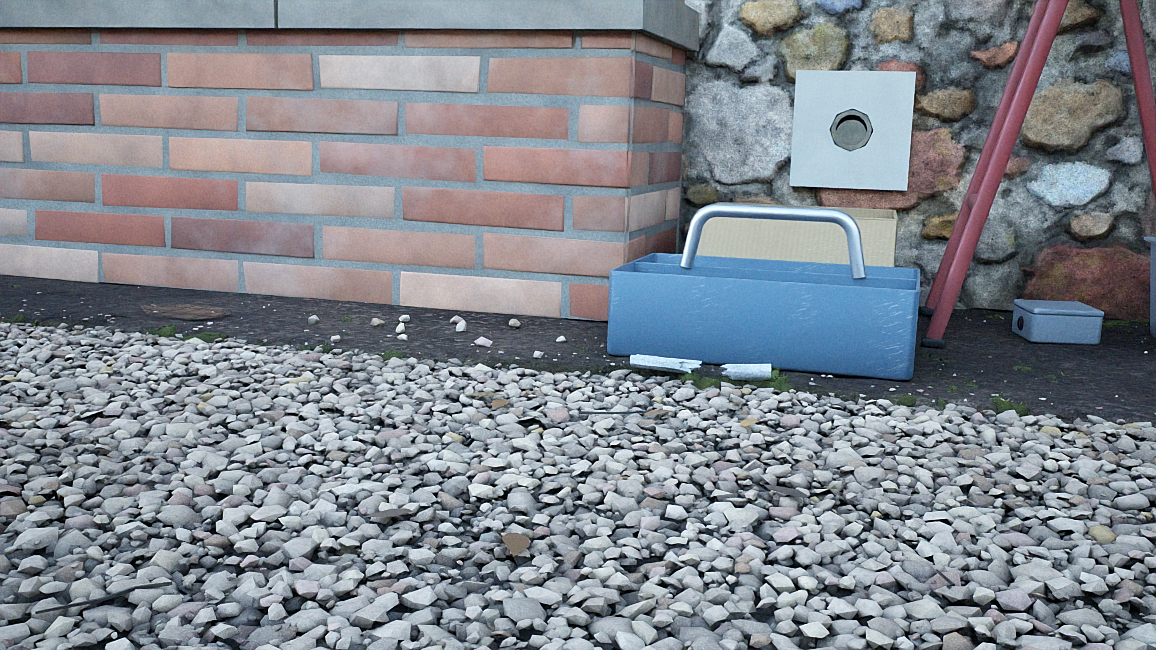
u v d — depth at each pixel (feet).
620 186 5.480
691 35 6.350
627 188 5.484
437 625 2.207
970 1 6.177
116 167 6.296
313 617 2.147
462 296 5.808
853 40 6.401
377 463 3.181
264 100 5.961
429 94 5.703
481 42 5.574
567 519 2.749
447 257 5.800
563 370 4.524
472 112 5.647
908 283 4.741
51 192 6.437
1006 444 3.627
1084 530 2.789
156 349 4.700
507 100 5.590
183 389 3.900
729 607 2.232
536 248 5.650
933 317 5.145
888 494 3.012
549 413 3.749
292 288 6.087
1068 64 6.129
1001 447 3.524
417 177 5.786
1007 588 2.409
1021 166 6.226
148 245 6.310
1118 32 6.020
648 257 5.323
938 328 5.142
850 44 6.398
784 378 4.383
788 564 2.552
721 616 2.206
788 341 4.516
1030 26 5.767
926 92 6.322
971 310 6.376
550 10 5.379
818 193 6.568
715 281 4.564
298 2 5.747
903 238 6.518
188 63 6.055
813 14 6.445
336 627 2.083
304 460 3.140
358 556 2.541
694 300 4.600
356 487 2.923
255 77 5.953
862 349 4.438
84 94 6.270
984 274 6.417
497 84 5.586
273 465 3.147
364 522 2.705
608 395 4.153
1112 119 6.042
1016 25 6.166
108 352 4.513
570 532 2.691
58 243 6.485
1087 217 6.178
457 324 5.232
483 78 5.609
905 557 2.559
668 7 5.762
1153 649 2.161
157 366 4.304
